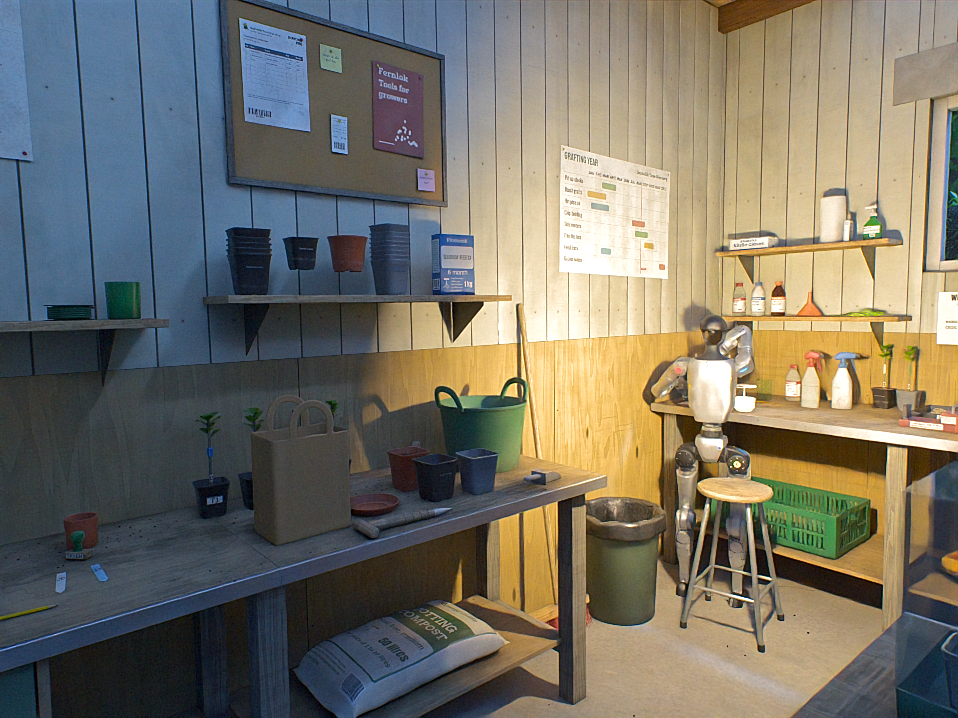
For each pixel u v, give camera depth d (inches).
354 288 87.67
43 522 66.19
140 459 71.66
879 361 125.42
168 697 74.95
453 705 87.69
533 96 107.43
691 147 138.21
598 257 120.18
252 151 77.40
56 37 64.85
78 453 67.83
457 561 101.98
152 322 63.76
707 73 140.68
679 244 137.25
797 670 94.99
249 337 77.07
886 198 122.79
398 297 82.08
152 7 70.21
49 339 65.68
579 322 117.88
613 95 120.68
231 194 76.50
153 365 71.99
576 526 85.85
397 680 73.49
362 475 87.46
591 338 120.27
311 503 64.12
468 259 92.46
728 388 112.02
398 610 95.14
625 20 121.77
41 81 64.23
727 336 117.39
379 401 91.15
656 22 128.01
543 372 112.42
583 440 120.29
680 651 100.40
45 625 47.28
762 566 132.11
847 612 112.40
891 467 101.39
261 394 80.09
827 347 132.51
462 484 79.17
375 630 81.58
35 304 64.78
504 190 104.38
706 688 90.79
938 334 117.63
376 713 72.52
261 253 72.34
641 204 127.77
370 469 90.78
